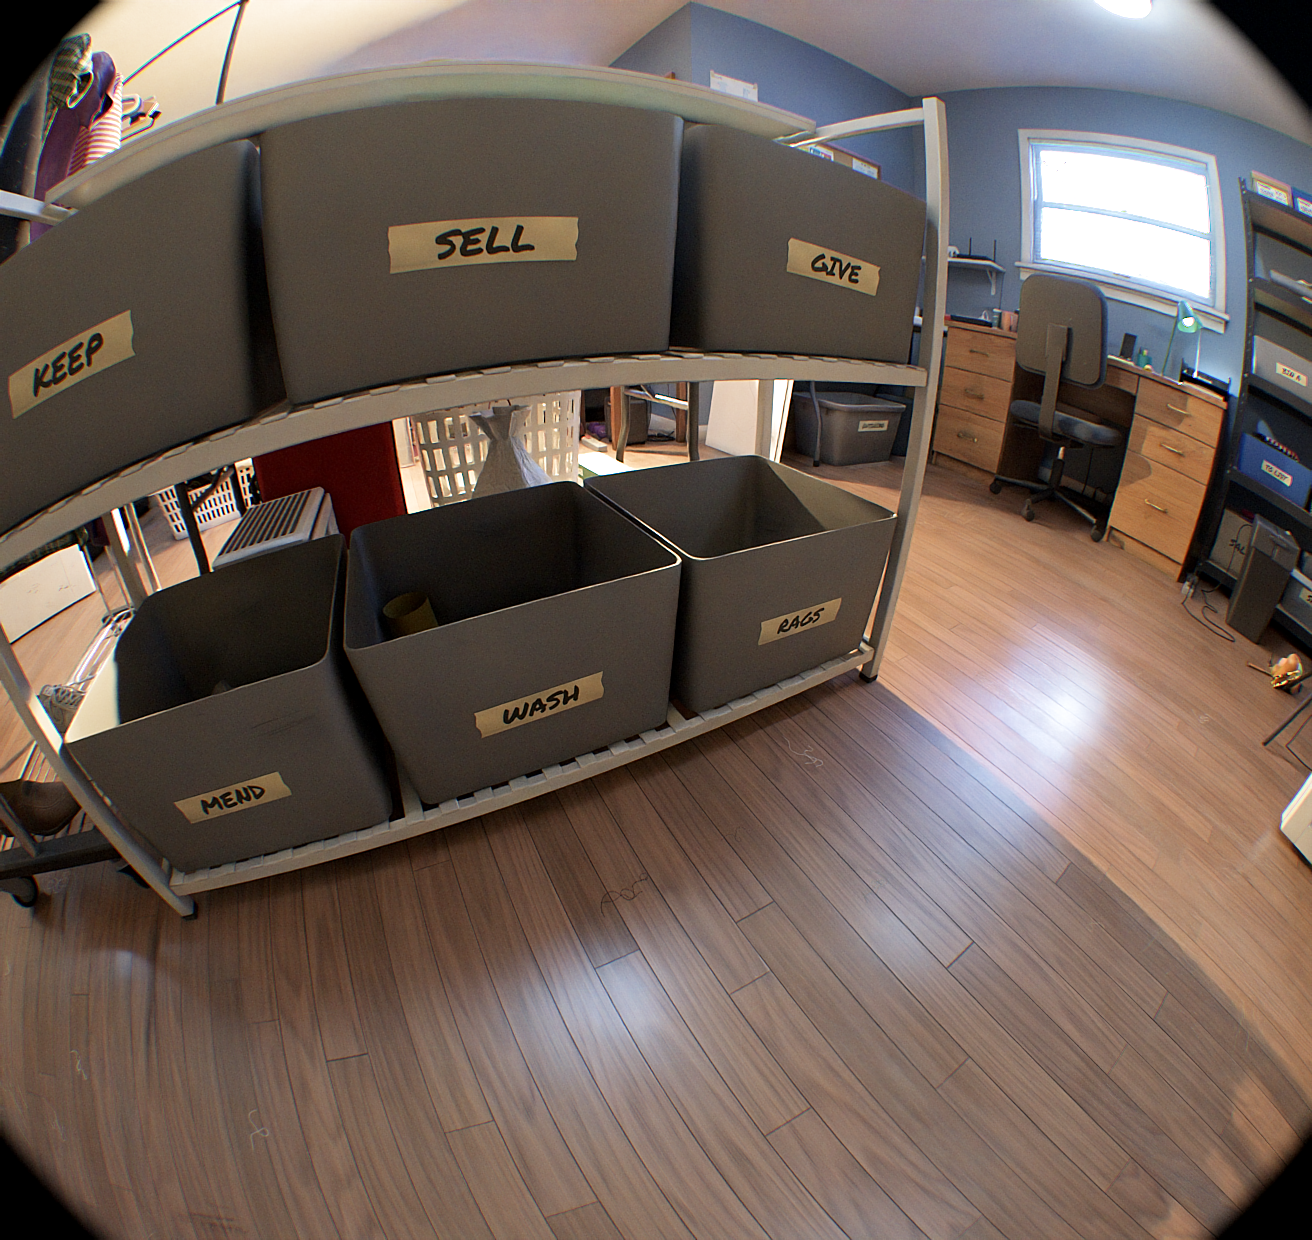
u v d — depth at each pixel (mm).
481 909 553
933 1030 397
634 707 674
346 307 307
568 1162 302
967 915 514
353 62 1219
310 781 479
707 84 1504
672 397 2517
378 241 290
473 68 353
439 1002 443
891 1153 284
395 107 224
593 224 360
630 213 366
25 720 240
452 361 375
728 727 833
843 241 472
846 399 2404
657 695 683
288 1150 236
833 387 2726
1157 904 436
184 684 628
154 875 394
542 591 937
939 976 452
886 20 1058
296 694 426
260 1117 257
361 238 281
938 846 611
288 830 494
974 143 1706
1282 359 672
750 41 1398
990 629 1068
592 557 854
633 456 2261
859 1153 292
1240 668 865
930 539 1508
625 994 471
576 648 576
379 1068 360
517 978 480
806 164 398
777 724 836
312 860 518
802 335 521
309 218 250
